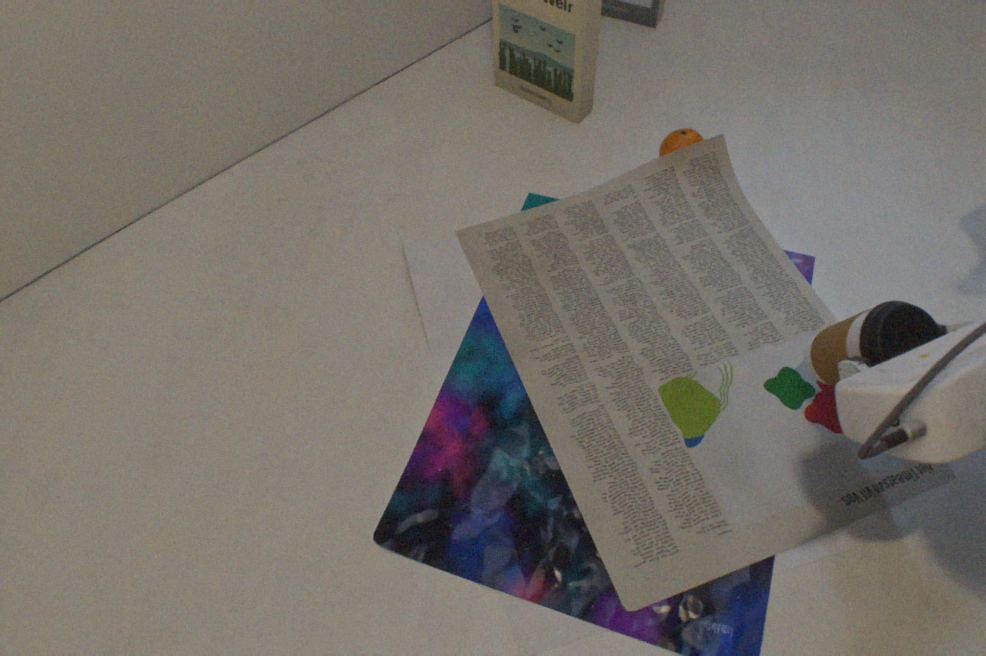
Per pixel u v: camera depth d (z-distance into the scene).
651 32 1.040
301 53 0.886
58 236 0.805
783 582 0.601
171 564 0.626
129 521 0.649
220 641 0.589
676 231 0.822
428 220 0.847
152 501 0.660
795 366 0.717
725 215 0.830
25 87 0.694
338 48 0.919
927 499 0.637
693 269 0.790
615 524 0.632
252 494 0.661
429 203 0.862
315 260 0.817
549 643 0.580
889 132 0.907
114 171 0.808
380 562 0.622
